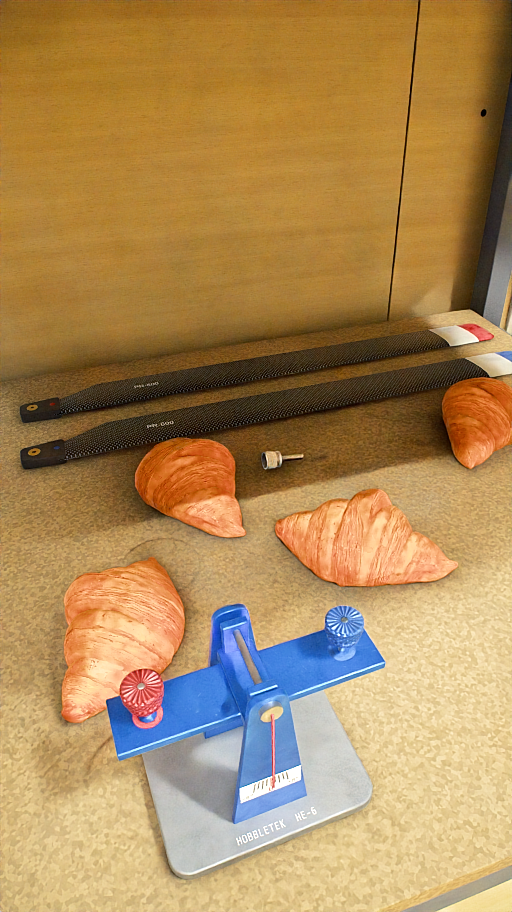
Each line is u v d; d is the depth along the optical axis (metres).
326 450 0.636
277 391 0.725
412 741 0.384
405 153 0.788
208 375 0.750
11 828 0.344
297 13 0.661
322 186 0.779
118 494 0.584
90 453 0.627
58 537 0.537
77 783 0.365
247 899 0.315
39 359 0.792
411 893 0.316
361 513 0.468
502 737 0.384
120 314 0.792
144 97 0.663
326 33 0.681
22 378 0.770
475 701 0.405
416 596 0.479
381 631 0.453
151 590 0.415
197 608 0.472
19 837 0.340
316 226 0.807
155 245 0.757
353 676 0.317
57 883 0.321
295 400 0.701
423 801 0.354
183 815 0.339
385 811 0.350
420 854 0.331
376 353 0.794
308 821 0.336
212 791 0.350
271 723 0.289
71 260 0.736
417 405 0.705
